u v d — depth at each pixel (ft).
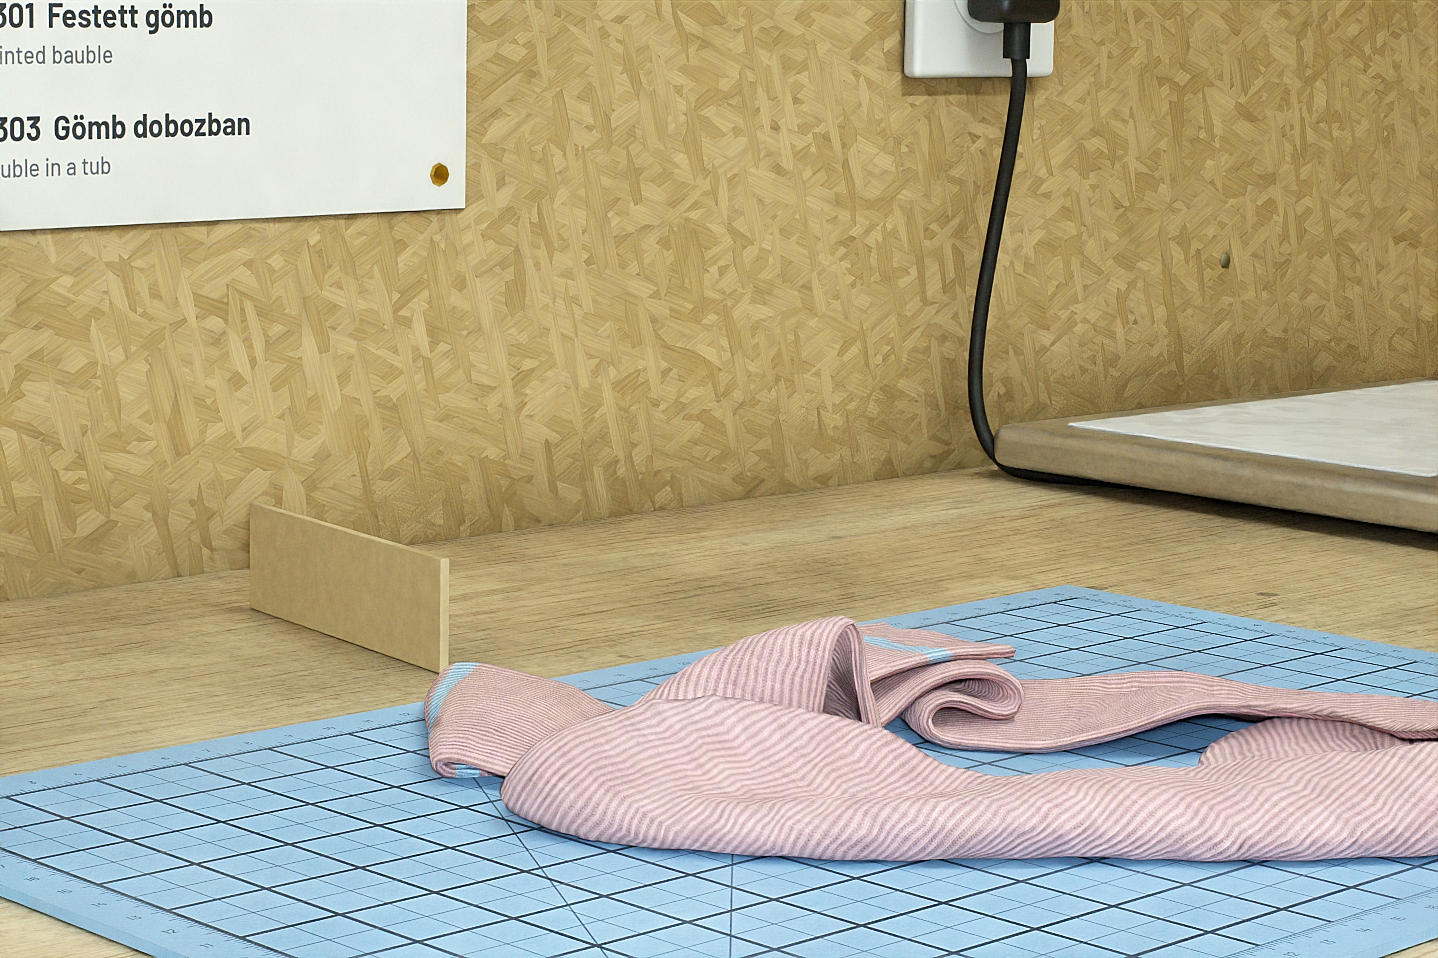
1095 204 4.516
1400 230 5.046
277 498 3.586
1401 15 4.980
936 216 4.289
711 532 3.828
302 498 3.611
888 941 2.180
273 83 3.506
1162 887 2.322
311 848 2.383
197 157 3.449
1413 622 3.362
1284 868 2.377
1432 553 3.775
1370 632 3.306
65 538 3.398
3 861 2.331
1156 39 4.568
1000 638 3.191
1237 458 3.988
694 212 3.979
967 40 4.245
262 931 2.175
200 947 2.136
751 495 4.108
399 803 2.517
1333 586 3.556
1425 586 3.566
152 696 2.915
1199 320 4.713
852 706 2.581
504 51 3.737
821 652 2.466
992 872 2.353
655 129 3.917
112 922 2.188
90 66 3.342
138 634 3.184
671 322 3.974
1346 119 4.910
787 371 4.127
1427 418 4.385
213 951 2.128
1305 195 4.860
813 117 4.105
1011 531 3.874
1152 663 3.086
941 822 2.344
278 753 2.669
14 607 3.305
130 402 3.435
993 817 2.345
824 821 2.349
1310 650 3.159
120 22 3.361
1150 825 2.361
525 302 3.805
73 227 3.360
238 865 2.334
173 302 3.458
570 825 2.404
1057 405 4.510
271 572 3.280
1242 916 2.252
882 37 4.176
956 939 2.187
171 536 3.493
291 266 3.562
